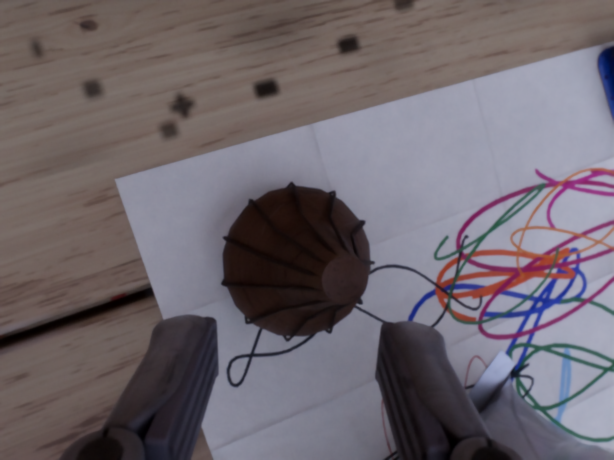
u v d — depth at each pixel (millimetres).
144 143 153
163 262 155
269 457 166
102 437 64
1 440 144
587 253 202
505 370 191
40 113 145
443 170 182
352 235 130
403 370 83
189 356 85
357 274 102
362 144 173
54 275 147
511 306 192
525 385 195
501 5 189
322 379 171
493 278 190
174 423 70
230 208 161
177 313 157
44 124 145
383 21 175
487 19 187
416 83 179
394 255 178
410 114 178
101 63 149
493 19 188
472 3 185
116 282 152
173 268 156
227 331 161
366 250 143
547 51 195
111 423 69
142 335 154
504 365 191
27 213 144
